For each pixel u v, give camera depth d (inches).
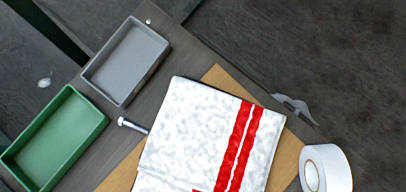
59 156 18.97
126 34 20.87
